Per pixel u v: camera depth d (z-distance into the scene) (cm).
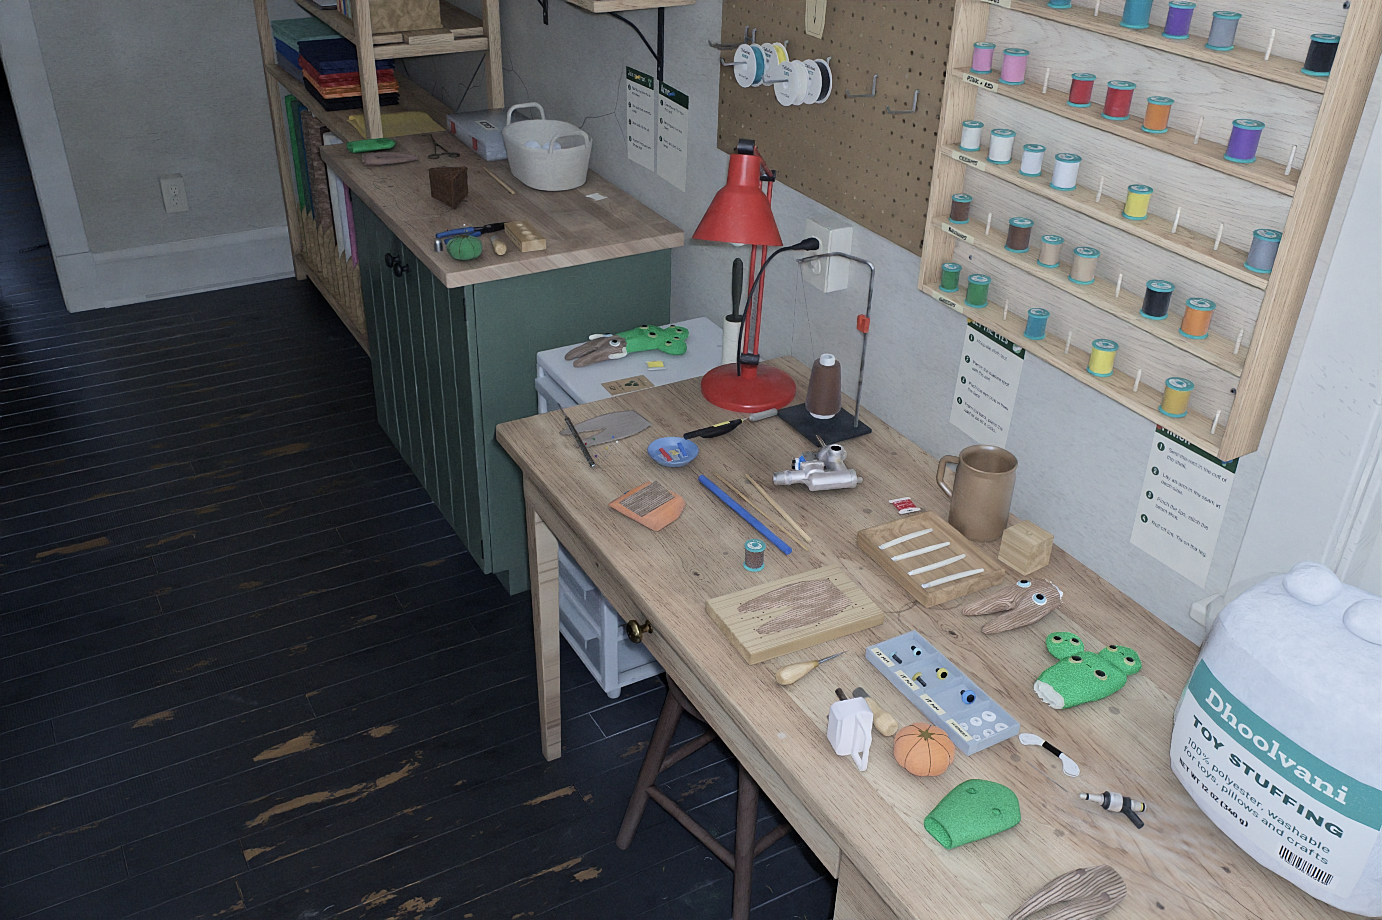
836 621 161.7
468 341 252.5
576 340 265.2
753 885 219.9
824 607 163.9
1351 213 131.2
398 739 248.8
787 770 141.8
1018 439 187.7
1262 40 136.7
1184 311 154.3
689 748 222.1
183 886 217.0
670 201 267.6
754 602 164.5
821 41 203.4
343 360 392.0
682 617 164.7
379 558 301.4
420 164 293.6
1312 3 130.8
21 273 444.2
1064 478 181.0
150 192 413.7
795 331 235.7
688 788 239.3
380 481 331.4
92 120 395.2
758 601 164.7
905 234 196.0
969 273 187.5
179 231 424.1
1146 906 126.4
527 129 292.7
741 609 163.1
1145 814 137.0
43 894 215.0
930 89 183.0
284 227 440.4
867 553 177.9
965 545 178.1
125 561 298.0
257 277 442.4
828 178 210.6
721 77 233.0
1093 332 168.4
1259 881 129.5
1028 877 129.1
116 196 409.1
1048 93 162.1
